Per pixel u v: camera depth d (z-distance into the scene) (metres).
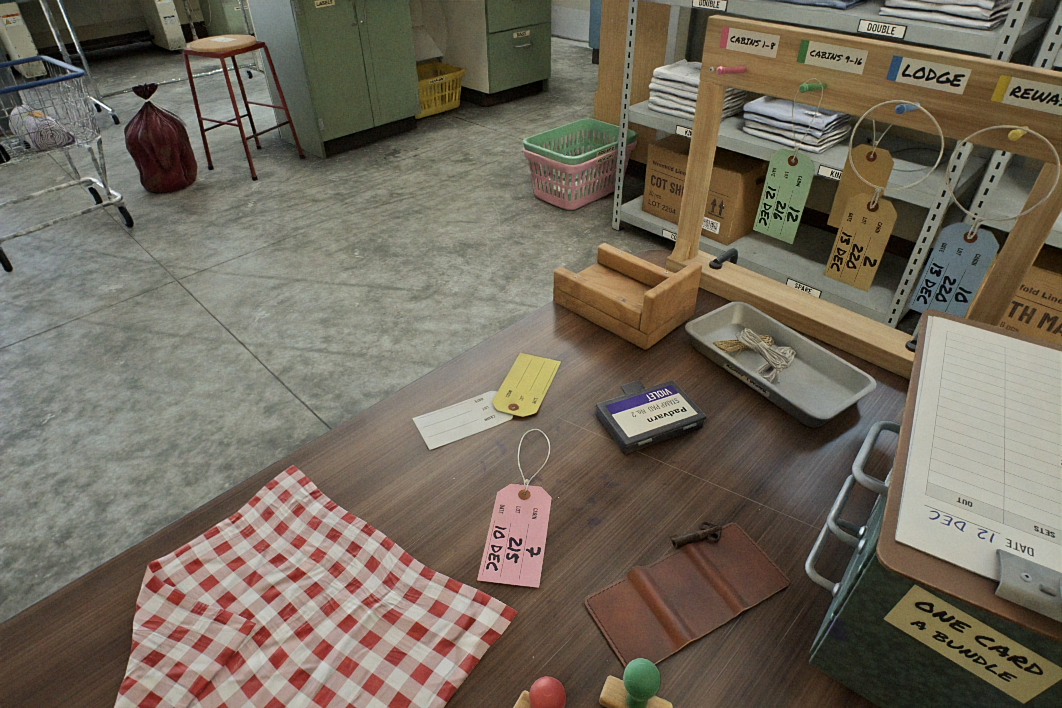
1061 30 1.412
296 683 0.510
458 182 3.176
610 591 0.573
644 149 3.088
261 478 0.686
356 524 0.636
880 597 0.427
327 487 0.676
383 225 2.797
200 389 1.918
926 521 0.380
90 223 2.853
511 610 0.561
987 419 0.450
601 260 0.989
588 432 0.741
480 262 2.527
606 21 2.904
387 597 0.572
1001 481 0.404
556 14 5.831
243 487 0.676
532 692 0.444
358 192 3.089
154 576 0.581
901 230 2.327
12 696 0.498
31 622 0.550
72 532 1.497
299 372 1.981
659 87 2.329
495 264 2.514
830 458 0.705
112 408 1.851
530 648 0.535
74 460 1.684
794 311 0.889
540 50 4.222
